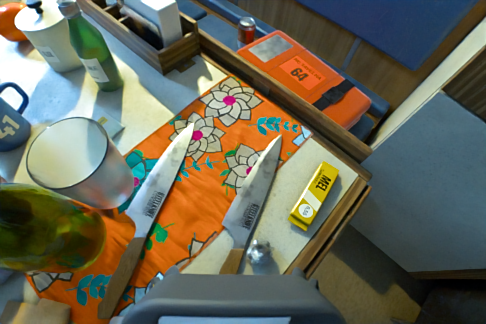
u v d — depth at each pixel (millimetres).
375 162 703
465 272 729
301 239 366
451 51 655
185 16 458
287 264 349
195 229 360
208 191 387
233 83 487
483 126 428
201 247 350
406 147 590
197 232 359
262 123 450
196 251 347
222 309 51
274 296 55
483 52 357
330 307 53
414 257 879
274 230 369
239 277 71
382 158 673
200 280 67
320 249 373
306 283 67
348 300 1001
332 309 52
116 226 352
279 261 350
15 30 463
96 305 306
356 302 1000
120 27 464
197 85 479
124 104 448
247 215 370
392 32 695
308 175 413
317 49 979
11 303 292
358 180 416
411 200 698
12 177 371
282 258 352
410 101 696
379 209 839
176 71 492
